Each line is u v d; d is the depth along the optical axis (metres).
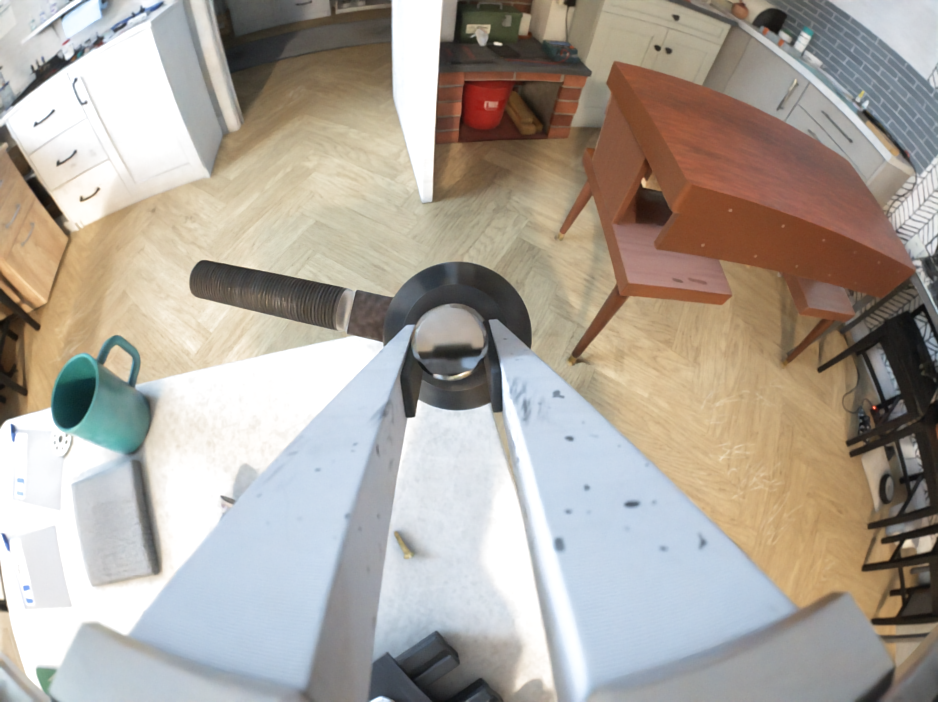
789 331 1.441
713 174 0.596
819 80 0.960
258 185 1.457
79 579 0.223
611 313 0.996
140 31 0.701
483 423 0.366
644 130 0.693
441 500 0.331
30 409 0.878
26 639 0.145
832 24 0.929
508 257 1.399
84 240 1.253
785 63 1.092
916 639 0.510
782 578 0.965
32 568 0.200
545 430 0.052
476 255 1.387
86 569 0.226
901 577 0.796
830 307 0.946
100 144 0.989
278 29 2.378
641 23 1.255
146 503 0.283
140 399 0.308
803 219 0.602
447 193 1.515
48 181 0.933
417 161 1.391
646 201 0.995
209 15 1.027
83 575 0.227
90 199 1.172
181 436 0.320
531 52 1.432
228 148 1.567
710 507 1.072
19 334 0.990
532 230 1.473
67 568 0.222
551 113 1.665
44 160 0.839
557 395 0.062
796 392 1.303
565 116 1.659
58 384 0.230
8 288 0.843
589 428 0.052
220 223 1.349
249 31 2.353
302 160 1.544
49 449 0.274
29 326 1.019
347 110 1.749
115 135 1.008
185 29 0.981
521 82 1.828
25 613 0.164
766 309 1.474
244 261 1.279
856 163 0.971
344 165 1.544
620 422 1.171
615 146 0.876
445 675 0.261
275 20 2.348
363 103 1.789
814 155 0.798
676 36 1.320
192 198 1.402
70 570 0.223
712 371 1.293
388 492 0.056
